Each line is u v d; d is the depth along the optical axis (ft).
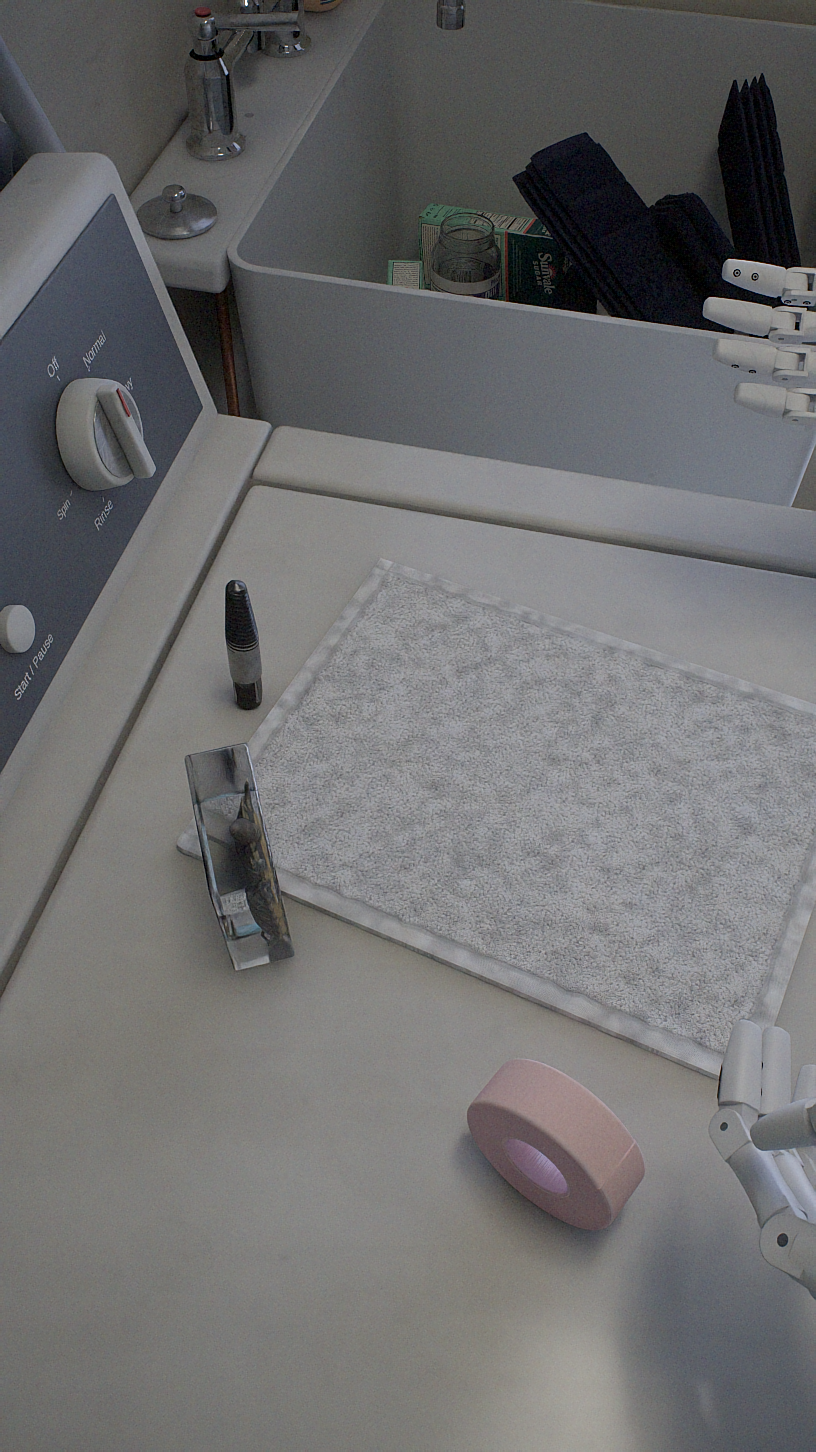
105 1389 1.685
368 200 4.889
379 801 2.253
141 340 2.629
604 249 4.238
